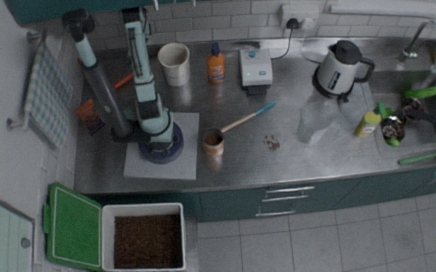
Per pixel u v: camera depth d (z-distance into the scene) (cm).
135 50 106.5
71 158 137.4
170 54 152.6
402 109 170.3
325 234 214.7
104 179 138.0
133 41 105.4
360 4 140.6
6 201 85.3
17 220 87.3
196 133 144.5
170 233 144.5
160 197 157.6
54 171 119.5
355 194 180.9
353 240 212.0
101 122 143.5
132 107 129.0
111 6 93.6
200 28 150.7
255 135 145.1
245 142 143.8
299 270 205.5
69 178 133.2
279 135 144.9
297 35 157.8
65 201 114.4
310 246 211.8
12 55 93.5
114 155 142.3
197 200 164.8
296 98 152.1
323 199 182.5
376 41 160.8
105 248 132.0
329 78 144.0
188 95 153.5
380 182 166.1
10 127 91.5
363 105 150.2
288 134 145.0
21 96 99.1
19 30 97.5
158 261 138.8
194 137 143.8
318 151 141.5
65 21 78.5
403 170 140.1
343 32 156.5
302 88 154.2
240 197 165.1
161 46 157.8
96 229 129.4
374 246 209.4
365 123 133.2
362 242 211.1
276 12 144.3
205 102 151.9
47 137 115.8
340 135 144.3
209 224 219.7
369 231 214.0
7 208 82.5
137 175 137.3
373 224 215.8
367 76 142.9
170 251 140.3
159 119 118.7
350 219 218.1
